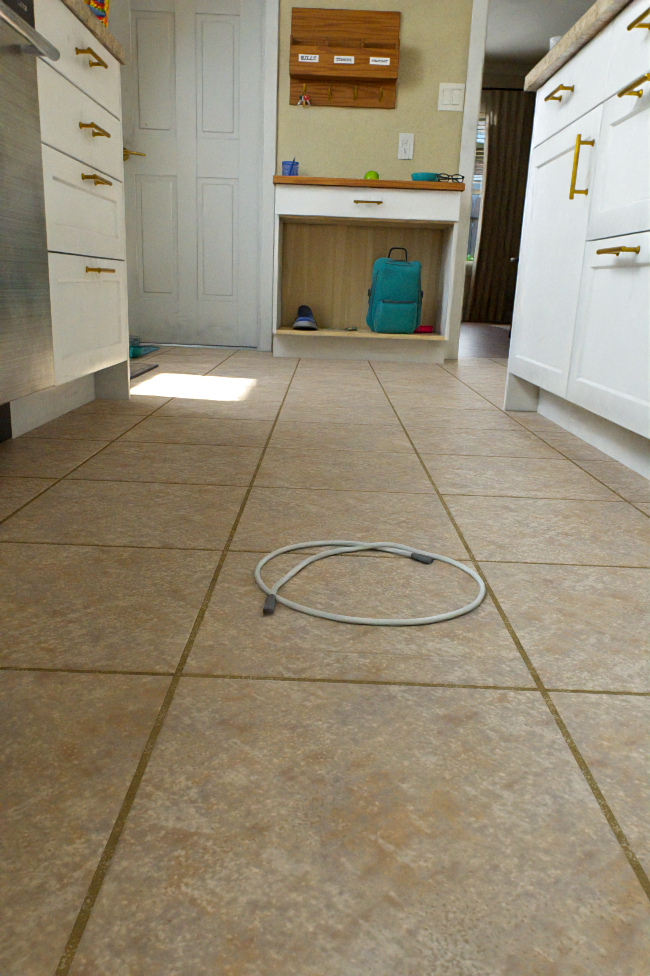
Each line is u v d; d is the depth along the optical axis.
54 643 0.730
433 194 3.369
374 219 3.419
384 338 3.631
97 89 1.794
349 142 3.647
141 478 1.340
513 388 2.259
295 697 0.651
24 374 1.412
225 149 3.774
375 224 3.612
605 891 0.455
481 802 0.528
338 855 0.474
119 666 0.691
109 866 0.459
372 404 2.293
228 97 3.715
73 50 1.623
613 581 0.946
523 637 0.782
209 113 3.735
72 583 0.873
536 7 6.441
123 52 1.968
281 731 0.601
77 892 0.438
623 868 0.474
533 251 2.058
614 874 0.468
